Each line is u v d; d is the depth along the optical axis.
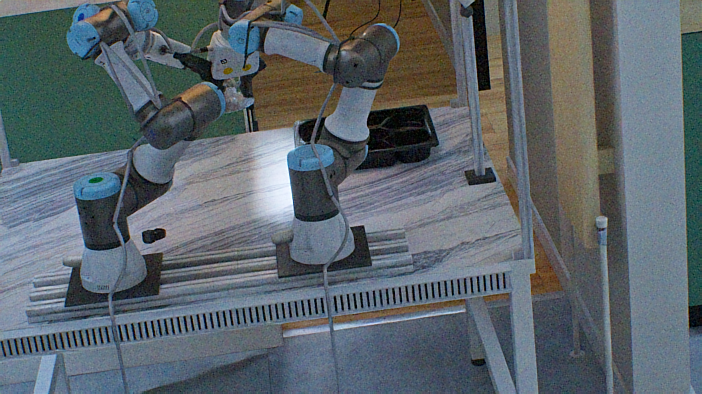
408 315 4.240
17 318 2.906
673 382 3.560
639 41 3.230
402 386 3.894
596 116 3.563
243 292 2.889
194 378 4.053
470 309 3.799
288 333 4.222
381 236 3.001
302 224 2.890
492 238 2.997
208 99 2.792
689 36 3.629
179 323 2.860
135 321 2.847
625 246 3.439
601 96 3.477
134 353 4.130
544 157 4.365
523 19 4.400
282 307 2.864
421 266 2.917
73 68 3.821
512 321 2.973
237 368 4.077
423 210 3.159
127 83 2.724
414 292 2.873
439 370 3.948
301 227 2.892
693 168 3.763
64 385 3.874
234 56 3.039
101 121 3.881
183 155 3.611
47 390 3.630
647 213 3.386
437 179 3.302
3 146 3.647
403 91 5.974
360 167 3.397
